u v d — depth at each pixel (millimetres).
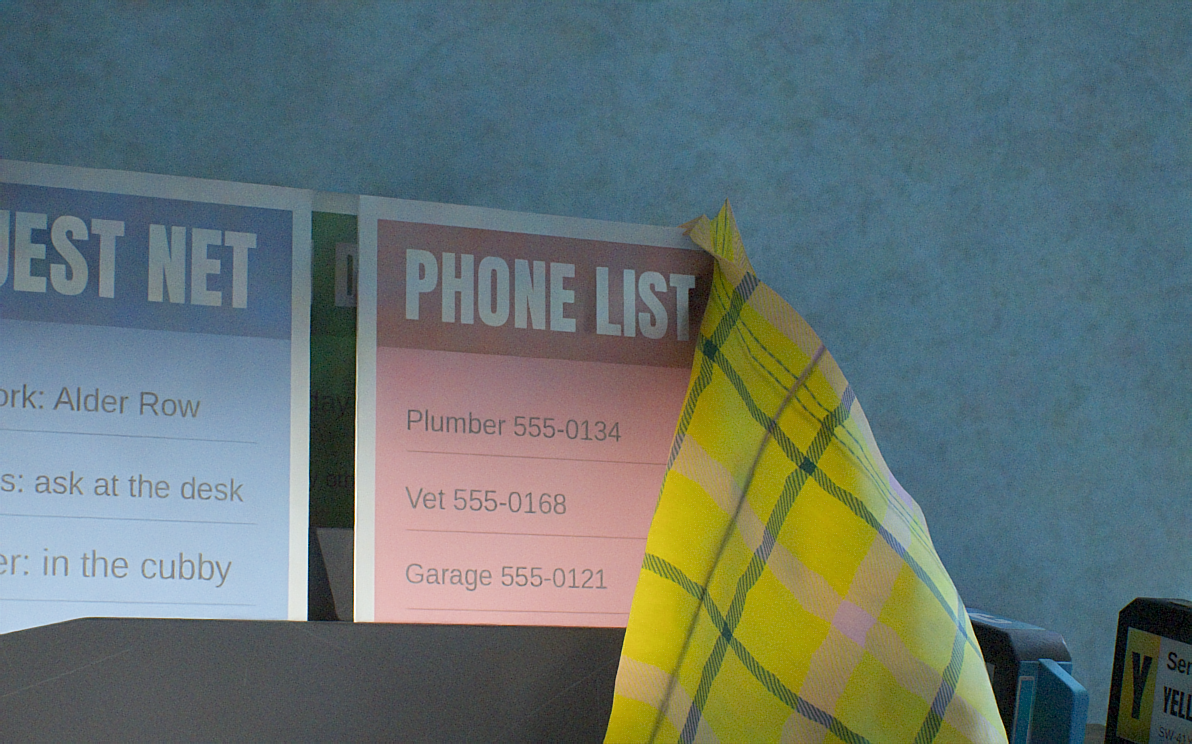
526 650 667
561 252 713
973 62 918
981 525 939
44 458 639
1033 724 770
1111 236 956
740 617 680
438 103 819
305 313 676
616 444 714
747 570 687
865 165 900
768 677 677
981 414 934
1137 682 881
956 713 695
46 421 640
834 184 894
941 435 927
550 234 712
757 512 698
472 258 700
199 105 781
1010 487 944
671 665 658
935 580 720
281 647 636
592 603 704
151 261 658
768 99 878
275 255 674
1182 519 985
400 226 691
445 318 694
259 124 791
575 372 711
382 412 682
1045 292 943
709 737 657
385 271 688
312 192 709
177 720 625
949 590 727
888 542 712
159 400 654
